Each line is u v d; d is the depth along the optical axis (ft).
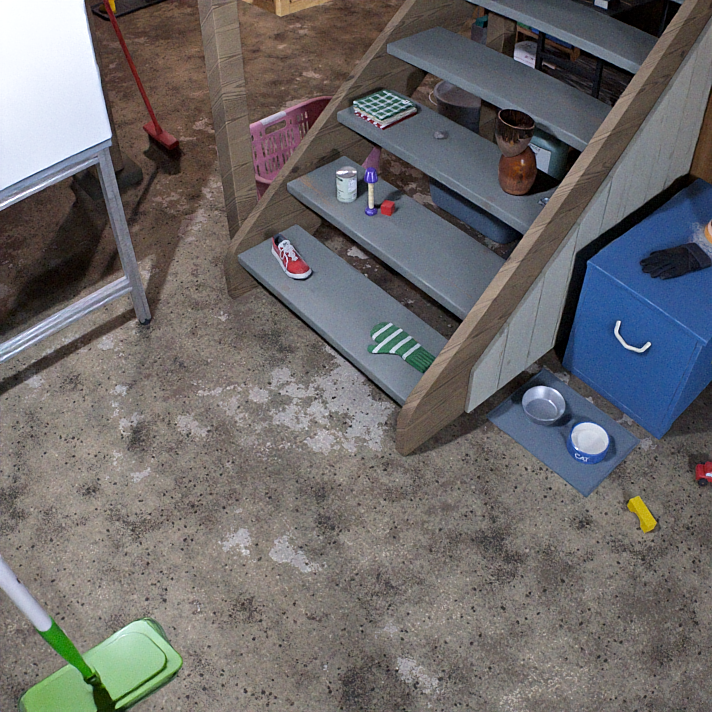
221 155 8.117
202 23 6.989
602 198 7.110
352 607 6.415
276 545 6.857
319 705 5.800
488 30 9.430
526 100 7.321
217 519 7.055
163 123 12.089
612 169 7.021
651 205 8.131
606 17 7.452
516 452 7.490
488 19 9.321
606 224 7.517
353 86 8.346
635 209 7.857
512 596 6.422
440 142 7.920
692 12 6.426
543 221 6.773
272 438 7.696
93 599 6.463
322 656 6.104
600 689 5.754
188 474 7.410
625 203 7.567
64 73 6.260
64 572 6.647
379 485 7.282
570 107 7.237
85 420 7.891
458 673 5.953
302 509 7.118
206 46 7.161
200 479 7.368
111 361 8.469
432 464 7.429
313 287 8.273
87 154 6.959
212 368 8.361
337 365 8.348
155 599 6.478
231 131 7.763
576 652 6.009
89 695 3.122
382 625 6.289
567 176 6.743
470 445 7.570
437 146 7.865
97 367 8.411
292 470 7.425
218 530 6.972
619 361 7.464
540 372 8.169
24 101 6.151
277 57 13.647
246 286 9.103
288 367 8.345
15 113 6.159
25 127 6.311
